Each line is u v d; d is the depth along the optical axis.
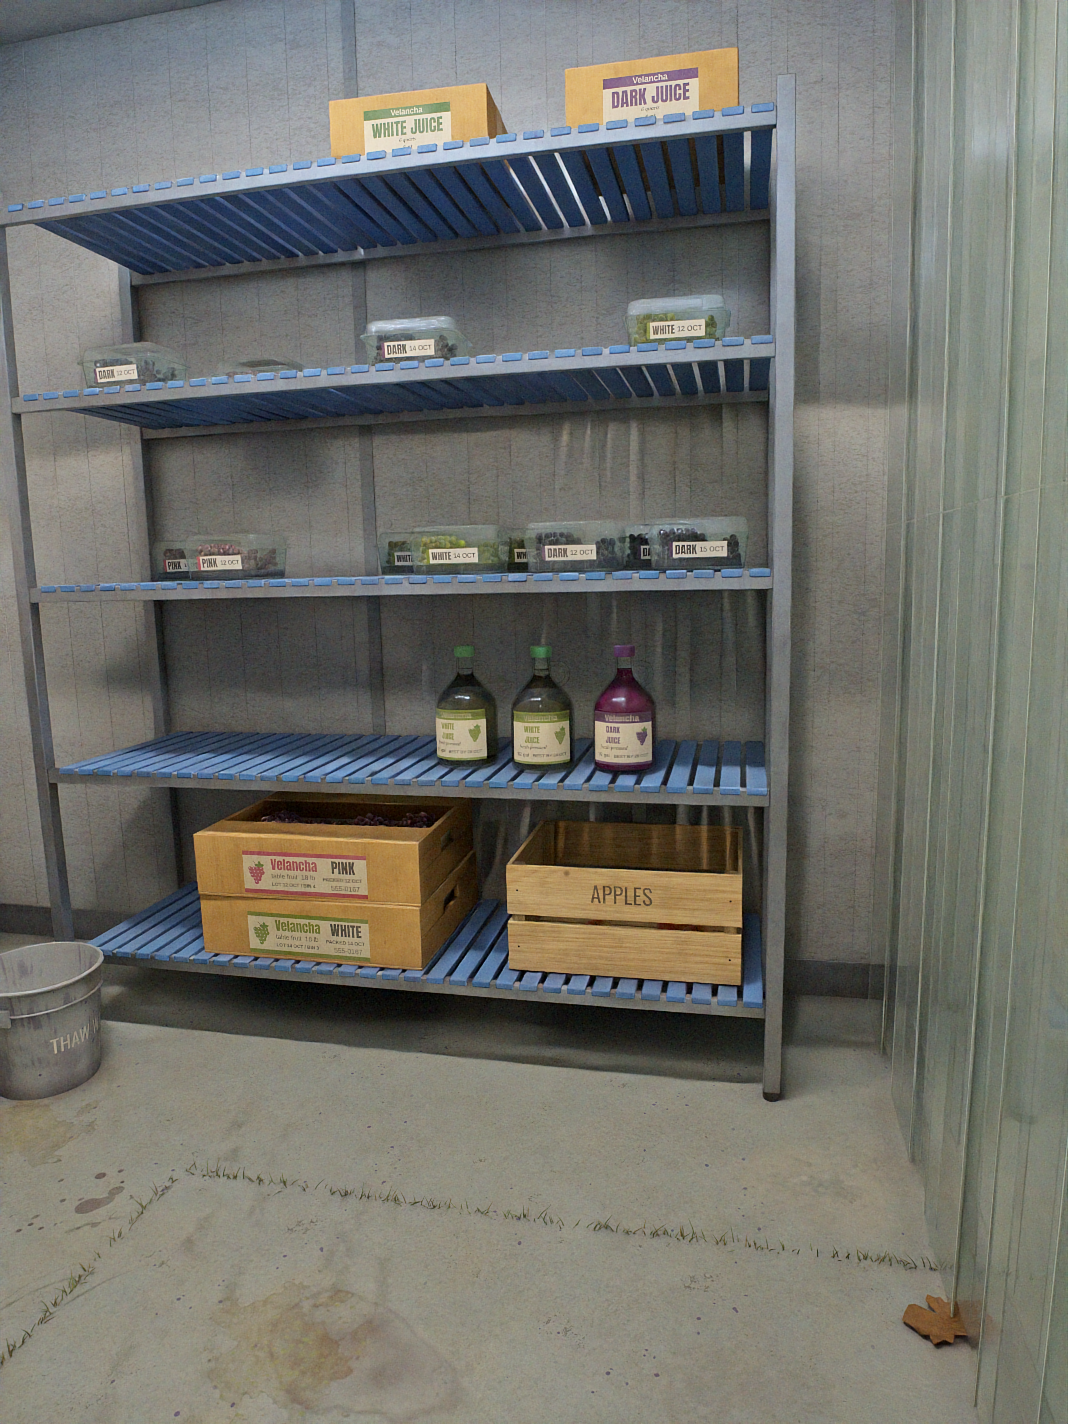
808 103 1.834
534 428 2.055
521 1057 1.880
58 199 1.727
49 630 2.408
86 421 2.291
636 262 1.952
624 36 1.886
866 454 1.915
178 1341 1.180
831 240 1.864
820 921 2.087
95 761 1.987
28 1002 1.701
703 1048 1.897
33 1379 1.120
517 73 1.944
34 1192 1.478
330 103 1.678
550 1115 1.675
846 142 1.830
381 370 1.645
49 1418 1.065
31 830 2.521
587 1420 1.058
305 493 2.194
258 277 2.137
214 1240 1.367
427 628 2.180
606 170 1.659
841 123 1.827
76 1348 1.168
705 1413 1.063
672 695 2.082
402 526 2.156
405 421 2.088
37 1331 1.195
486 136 1.643
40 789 1.941
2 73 2.196
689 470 1.996
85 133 2.174
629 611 2.073
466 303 2.044
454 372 1.619
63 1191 1.480
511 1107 1.703
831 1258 1.303
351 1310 1.231
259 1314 1.225
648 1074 1.804
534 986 1.767
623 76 1.571
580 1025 2.007
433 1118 1.674
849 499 1.936
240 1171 1.530
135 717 2.390
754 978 1.771
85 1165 1.548
